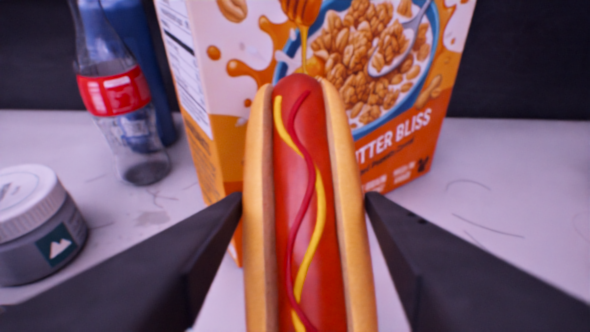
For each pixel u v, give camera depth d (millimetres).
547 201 287
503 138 368
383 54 210
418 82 244
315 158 129
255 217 122
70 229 244
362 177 265
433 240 87
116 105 267
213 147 182
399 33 209
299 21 167
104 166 349
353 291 110
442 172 323
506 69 370
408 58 225
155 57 330
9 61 424
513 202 287
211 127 171
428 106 266
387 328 203
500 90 385
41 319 58
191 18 140
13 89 448
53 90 443
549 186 302
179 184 321
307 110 137
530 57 360
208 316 213
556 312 57
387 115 243
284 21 163
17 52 416
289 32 167
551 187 301
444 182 311
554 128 382
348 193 124
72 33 394
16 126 426
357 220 121
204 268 87
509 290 64
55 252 235
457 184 308
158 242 90
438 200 292
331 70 194
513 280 67
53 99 452
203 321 210
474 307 59
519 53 359
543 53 357
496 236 258
